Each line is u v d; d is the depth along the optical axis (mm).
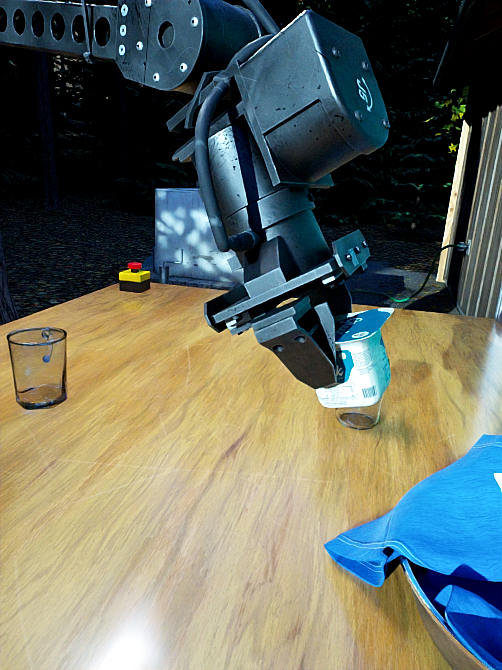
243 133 299
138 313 1255
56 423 692
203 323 1200
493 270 3521
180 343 1048
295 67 259
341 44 268
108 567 447
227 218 311
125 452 629
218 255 3103
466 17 3596
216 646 378
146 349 1001
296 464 624
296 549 480
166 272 2402
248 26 324
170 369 905
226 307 328
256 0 321
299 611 412
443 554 393
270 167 281
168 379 860
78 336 1056
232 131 298
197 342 1061
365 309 1425
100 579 433
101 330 1105
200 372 899
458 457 662
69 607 405
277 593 429
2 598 410
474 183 5011
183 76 305
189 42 297
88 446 639
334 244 271
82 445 640
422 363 1010
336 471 613
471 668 334
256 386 852
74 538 479
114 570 444
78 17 415
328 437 694
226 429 700
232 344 1060
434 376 943
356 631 397
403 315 1381
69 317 1188
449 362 1025
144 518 511
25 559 451
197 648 376
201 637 384
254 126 282
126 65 332
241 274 3097
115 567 447
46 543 471
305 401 804
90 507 524
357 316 344
